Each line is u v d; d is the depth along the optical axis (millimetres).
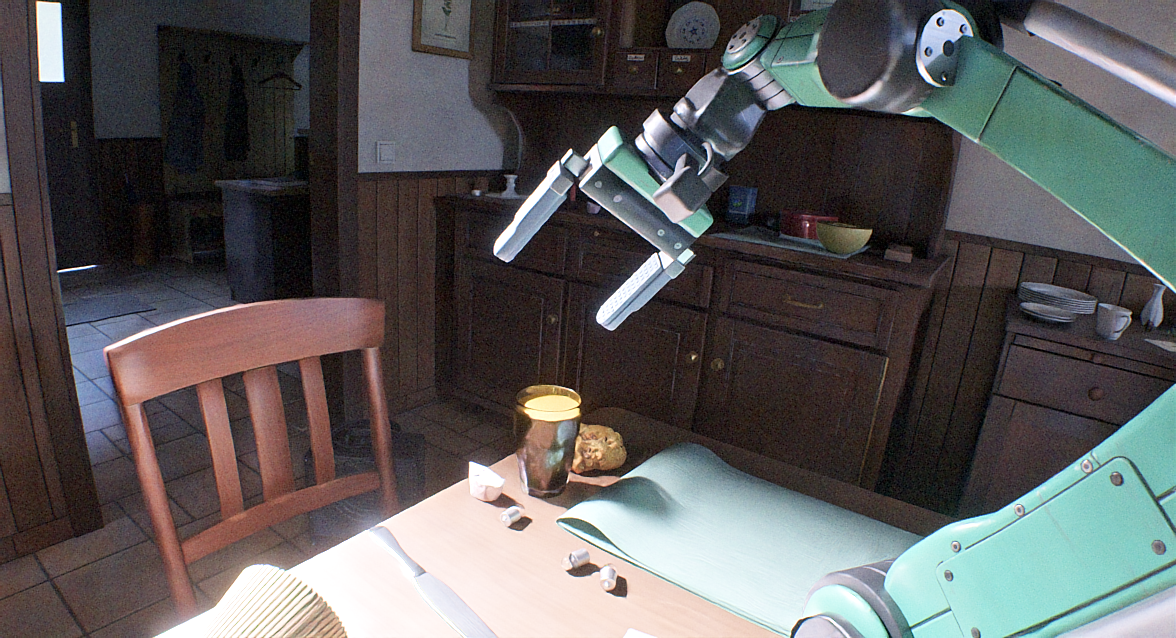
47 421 1552
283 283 3672
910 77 240
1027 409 1559
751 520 741
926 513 786
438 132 2477
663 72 2035
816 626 254
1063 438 1525
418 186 2456
